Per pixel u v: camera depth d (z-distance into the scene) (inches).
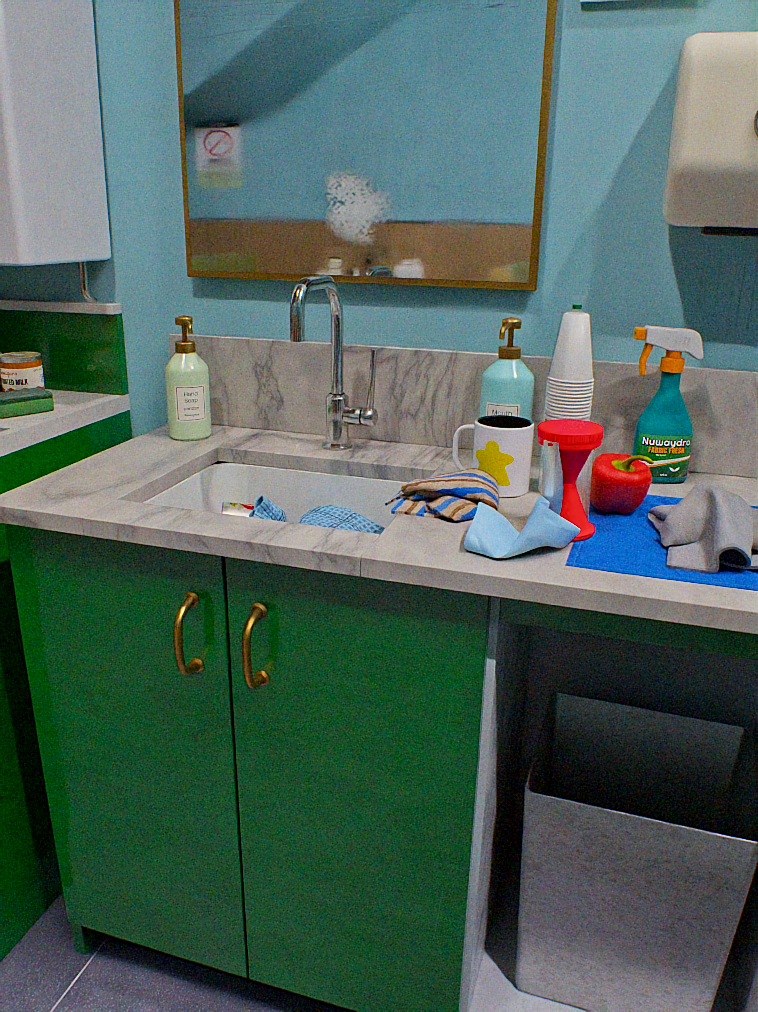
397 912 42.87
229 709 41.90
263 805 43.31
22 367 55.27
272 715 41.15
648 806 50.89
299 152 49.78
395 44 46.15
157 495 46.11
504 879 55.51
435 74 46.02
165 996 51.00
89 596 42.36
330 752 40.78
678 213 41.25
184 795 44.88
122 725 44.62
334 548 36.58
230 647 40.59
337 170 49.43
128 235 56.01
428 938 42.81
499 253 48.12
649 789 50.54
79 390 60.36
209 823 44.99
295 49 47.89
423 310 51.47
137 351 58.70
